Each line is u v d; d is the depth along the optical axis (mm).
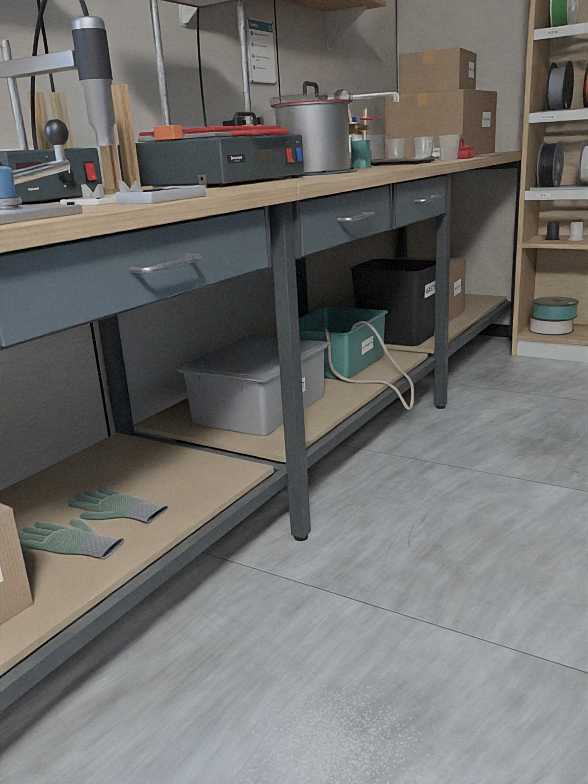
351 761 1167
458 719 1239
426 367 2531
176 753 1203
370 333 2466
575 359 3115
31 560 1408
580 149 3087
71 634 1211
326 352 2356
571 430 2401
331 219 1709
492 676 1332
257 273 2629
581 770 1128
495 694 1289
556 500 1952
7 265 956
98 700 1331
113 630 1524
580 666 1345
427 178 2206
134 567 1363
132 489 1681
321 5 2674
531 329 3249
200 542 1486
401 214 2065
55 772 1181
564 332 3174
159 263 1211
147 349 2171
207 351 2430
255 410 1920
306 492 1793
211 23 2230
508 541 1769
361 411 2137
